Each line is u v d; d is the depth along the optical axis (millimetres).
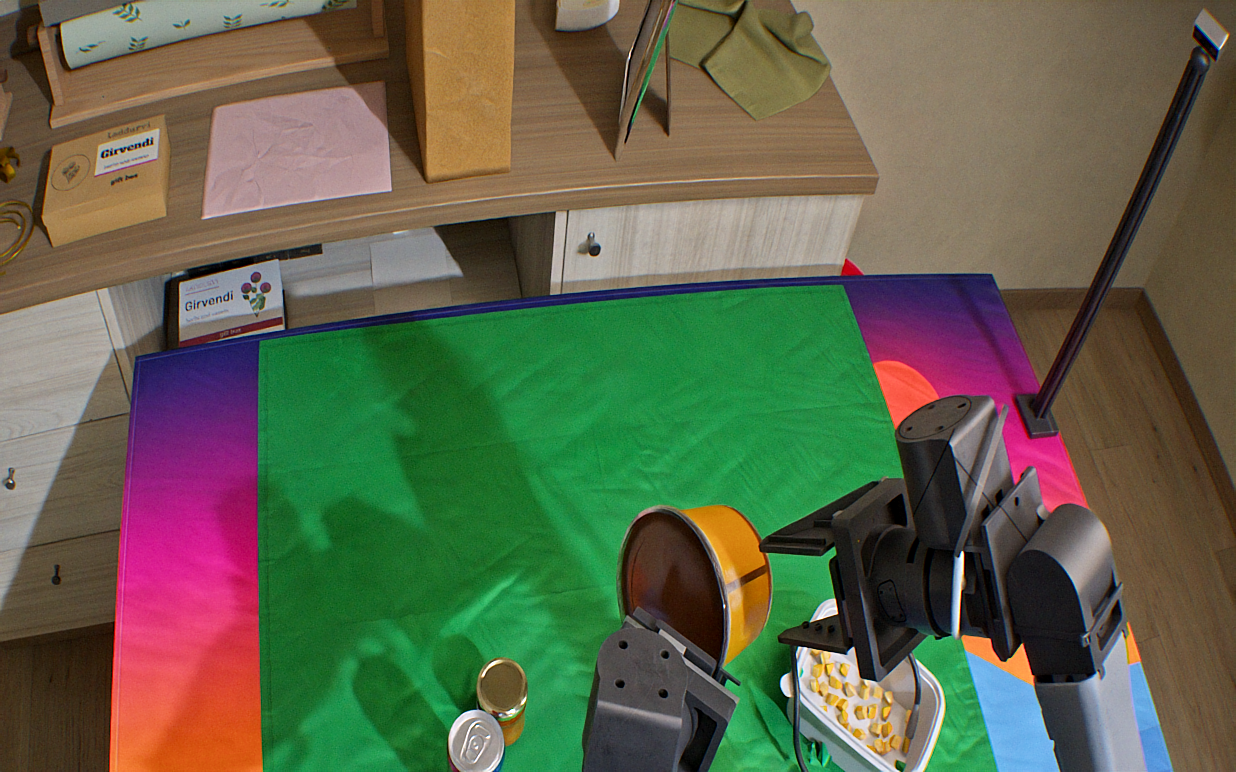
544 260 1565
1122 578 2225
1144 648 2136
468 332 1328
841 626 698
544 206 1384
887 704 1111
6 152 1379
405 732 1080
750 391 1307
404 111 1436
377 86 1462
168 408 1259
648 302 1367
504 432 1258
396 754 1069
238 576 1155
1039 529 543
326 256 1857
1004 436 1303
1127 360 2572
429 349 1313
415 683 1106
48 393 1458
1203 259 2318
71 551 1751
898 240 2353
